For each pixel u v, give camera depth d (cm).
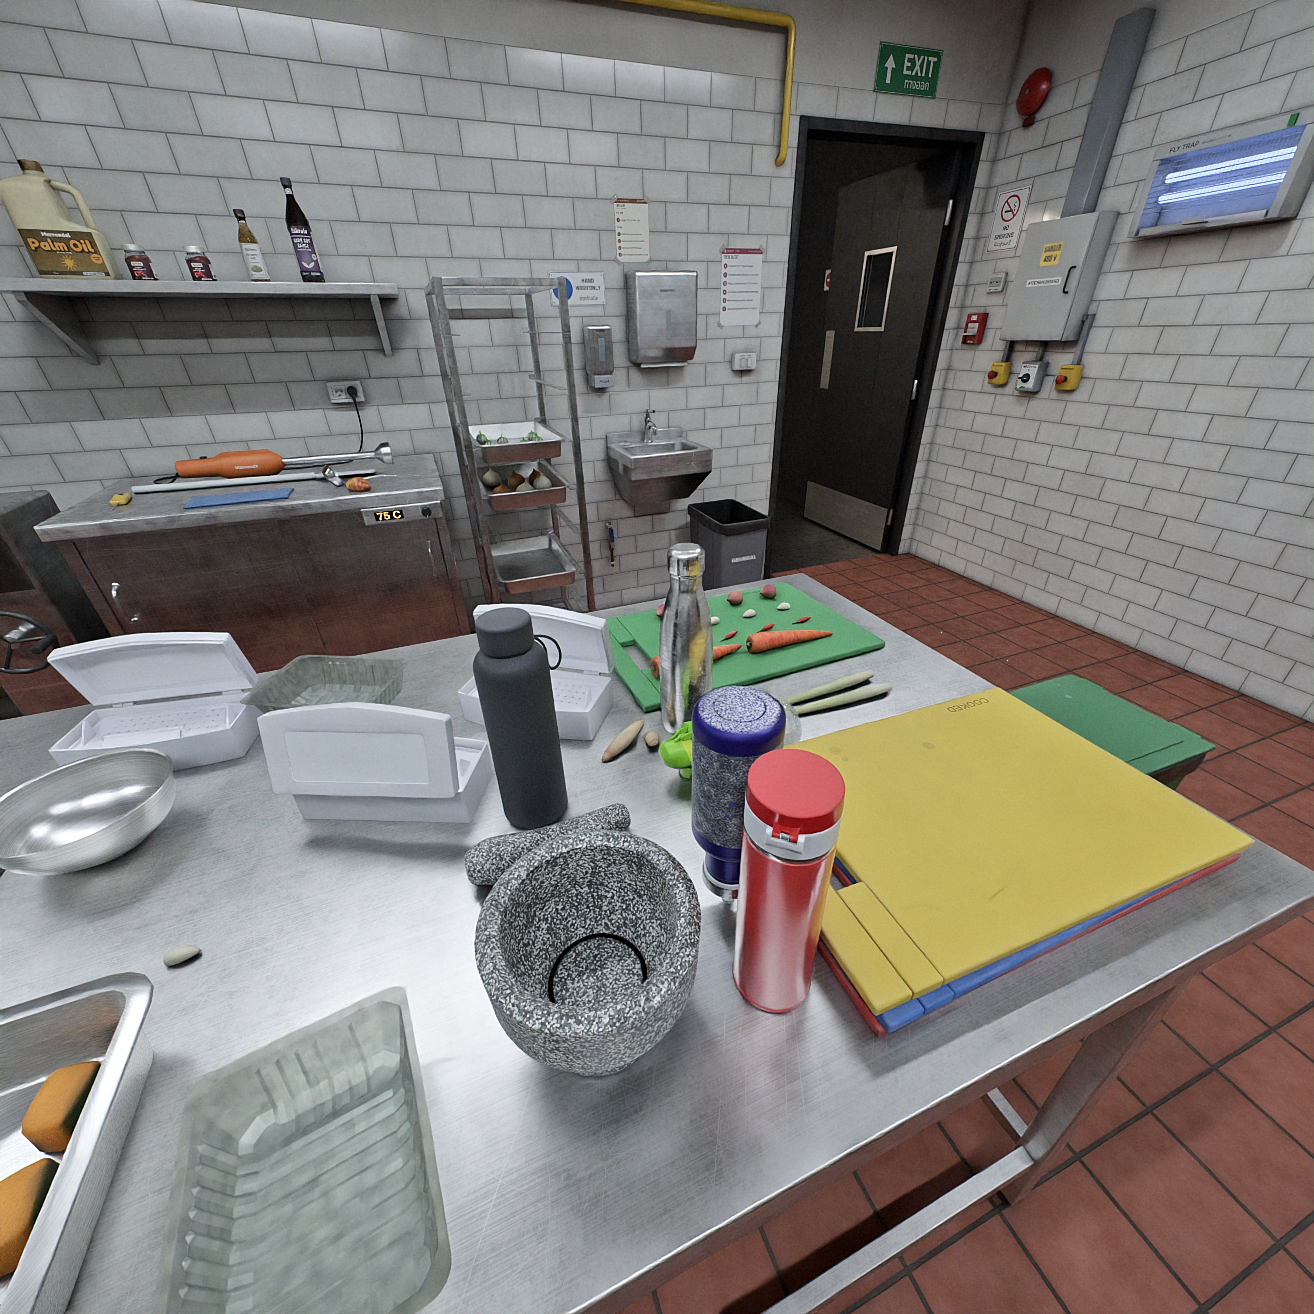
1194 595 244.6
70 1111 39.6
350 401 229.8
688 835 63.2
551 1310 33.3
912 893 52.1
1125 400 253.2
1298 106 193.0
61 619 183.3
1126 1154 109.0
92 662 75.7
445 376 232.6
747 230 257.7
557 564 258.9
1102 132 236.2
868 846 56.8
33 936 54.7
